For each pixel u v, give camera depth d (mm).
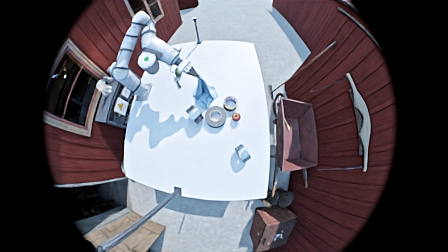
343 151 466
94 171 575
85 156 461
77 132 358
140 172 606
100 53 501
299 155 1084
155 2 917
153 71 473
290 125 1189
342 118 521
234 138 675
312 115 967
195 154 651
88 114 572
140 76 1665
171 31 2233
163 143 668
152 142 669
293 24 2593
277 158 1052
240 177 610
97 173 626
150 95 771
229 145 664
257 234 846
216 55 869
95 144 700
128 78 513
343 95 482
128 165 614
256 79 792
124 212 936
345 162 406
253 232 984
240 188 590
